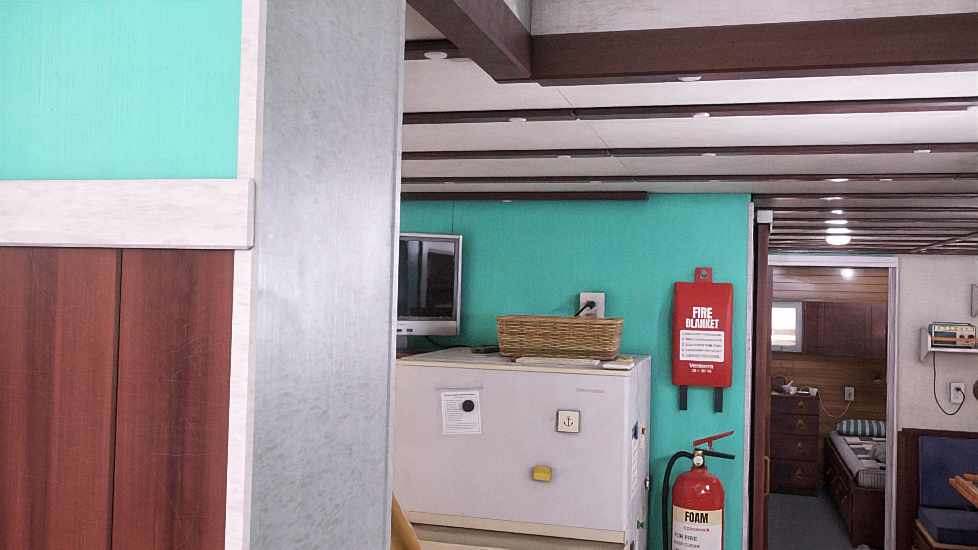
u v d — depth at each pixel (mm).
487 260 2835
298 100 561
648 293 2701
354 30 639
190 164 526
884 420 7924
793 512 7102
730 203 2646
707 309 2609
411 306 2765
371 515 686
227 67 522
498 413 2204
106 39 544
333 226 612
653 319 2695
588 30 1147
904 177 2139
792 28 1078
